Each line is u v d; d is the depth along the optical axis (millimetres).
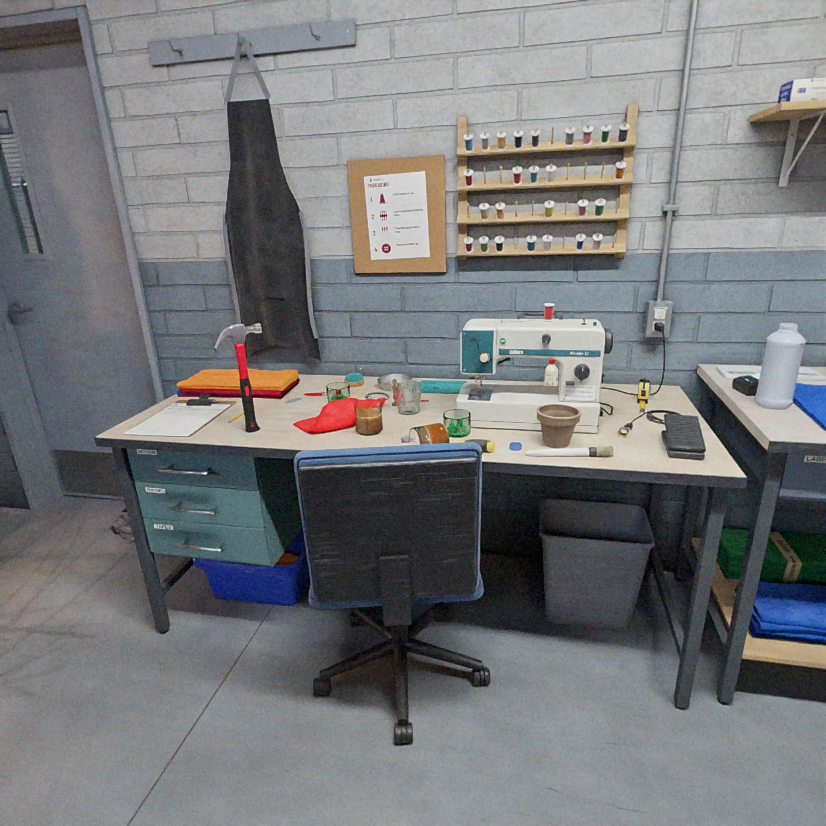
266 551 1756
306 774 1468
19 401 2719
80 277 2492
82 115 2228
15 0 1976
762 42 1566
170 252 2184
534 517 2247
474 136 1808
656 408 1740
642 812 1347
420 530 1300
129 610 2104
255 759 1514
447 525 1297
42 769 1509
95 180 2313
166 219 2140
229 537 1769
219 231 2113
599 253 1804
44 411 2810
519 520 2266
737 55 1590
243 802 1405
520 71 1717
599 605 1880
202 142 2007
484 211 1814
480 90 1760
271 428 1698
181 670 1818
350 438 1602
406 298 2044
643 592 2094
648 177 1744
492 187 1801
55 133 2279
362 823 1347
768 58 1575
